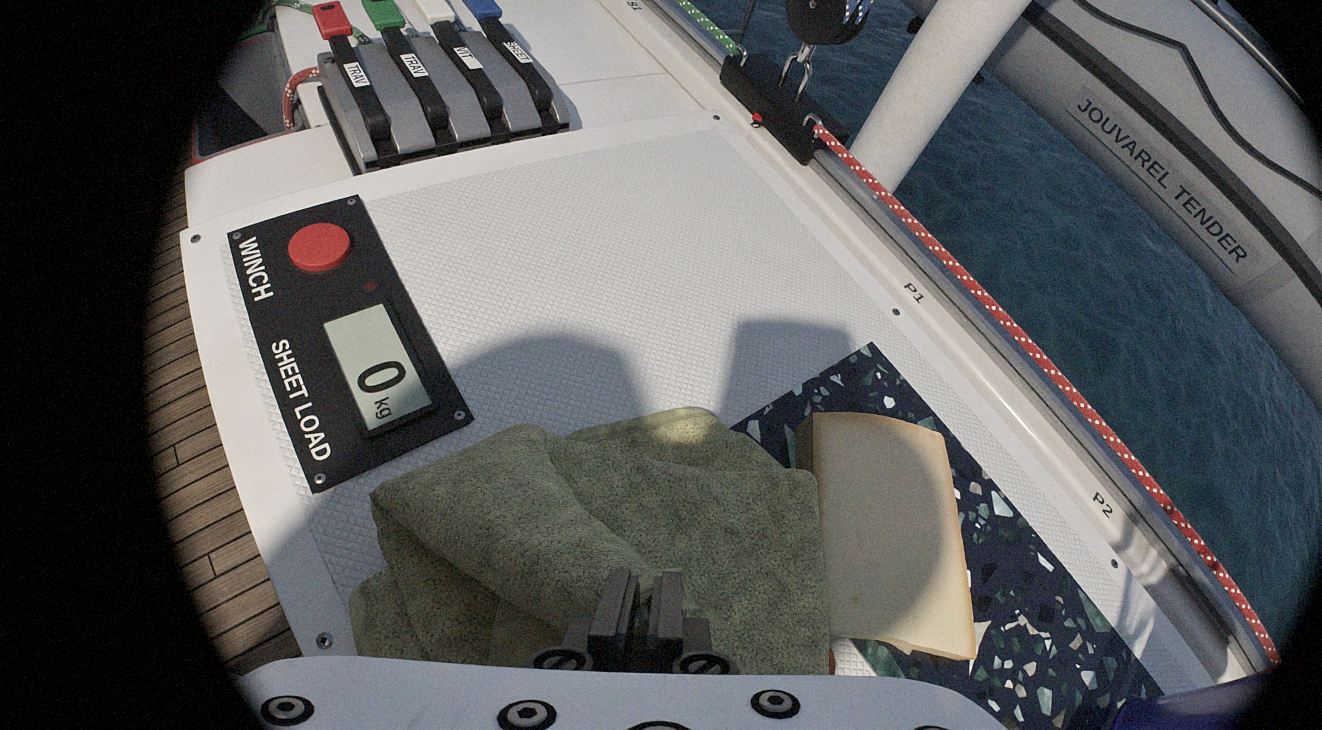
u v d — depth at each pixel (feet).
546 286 1.125
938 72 1.972
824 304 1.391
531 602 0.525
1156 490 1.296
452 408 0.909
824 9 1.494
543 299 1.106
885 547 0.977
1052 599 1.123
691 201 1.430
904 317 1.479
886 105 2.178
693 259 1.316
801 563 0.855
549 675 0.203
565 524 0.577
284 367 0.835
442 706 0.172
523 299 1.089
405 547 0.708
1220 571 1.225
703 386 1.125
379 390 0.869
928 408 1.303
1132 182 3.526
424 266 1.048
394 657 0.679
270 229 0.953
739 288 1.316
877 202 1.700
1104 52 3.169
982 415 1.376
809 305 1.369
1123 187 3.681
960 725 0.190
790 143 1.751
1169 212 3.383
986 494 1.219
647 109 1.841
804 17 1.554
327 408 0.829
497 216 1.180
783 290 1.366
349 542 0.750
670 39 1.979
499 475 0.636
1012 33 3.559
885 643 0.948
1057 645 1.063
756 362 1.209
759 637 0.788
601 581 0.491
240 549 2.685
